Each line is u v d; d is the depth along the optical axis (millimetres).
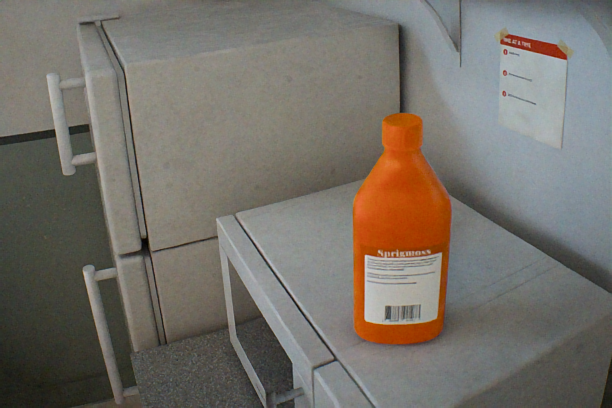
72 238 1496
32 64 1412
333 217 785
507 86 786
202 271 921
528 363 451
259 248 721
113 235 859
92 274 886
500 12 788
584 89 649
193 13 1296
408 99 1048
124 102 854
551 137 707
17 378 1468
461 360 471
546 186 721
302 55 943
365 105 1002
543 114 719
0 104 1391
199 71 880
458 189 920
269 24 1085
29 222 1447
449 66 919
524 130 757
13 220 1429
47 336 1493
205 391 749
